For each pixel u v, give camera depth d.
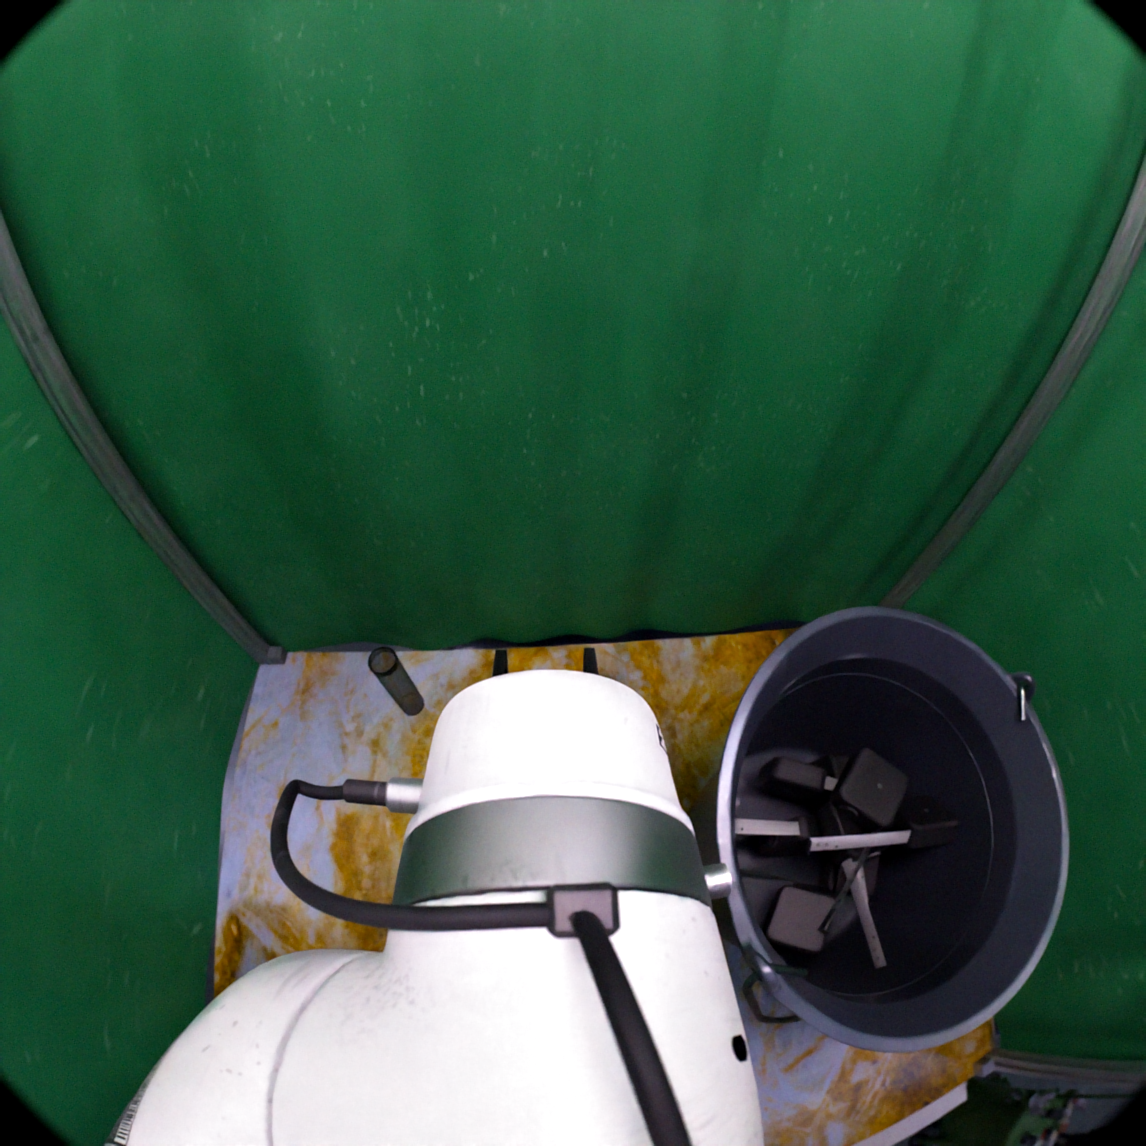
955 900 0.237
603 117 0.157
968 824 0.274
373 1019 0.050
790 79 0.133
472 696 0.132
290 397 0.258
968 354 0.260
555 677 0.134
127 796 0.245
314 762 0.426
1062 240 0.161
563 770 0.104
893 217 0.183
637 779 0.107
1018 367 0.259
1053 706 0.284
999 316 0.227
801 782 0.371
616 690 0.136
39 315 0.141
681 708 0.492
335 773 0.421
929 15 0.077
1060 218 0.149
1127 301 0.161
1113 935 0.139
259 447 0.291
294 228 0.172
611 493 0.366
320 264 0.193
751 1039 0.267
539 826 0.078
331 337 0.228
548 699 0.125
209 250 0.171
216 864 0.332
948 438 0.325
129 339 0.191
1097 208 0.131
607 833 0.079
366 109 0.136
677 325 0.251
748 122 0.155
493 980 0.053
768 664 0.277
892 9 0.083
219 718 0.405
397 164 0.165
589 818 0.081
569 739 0.113
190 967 0.240
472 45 0.119
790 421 0.312
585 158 0.174
